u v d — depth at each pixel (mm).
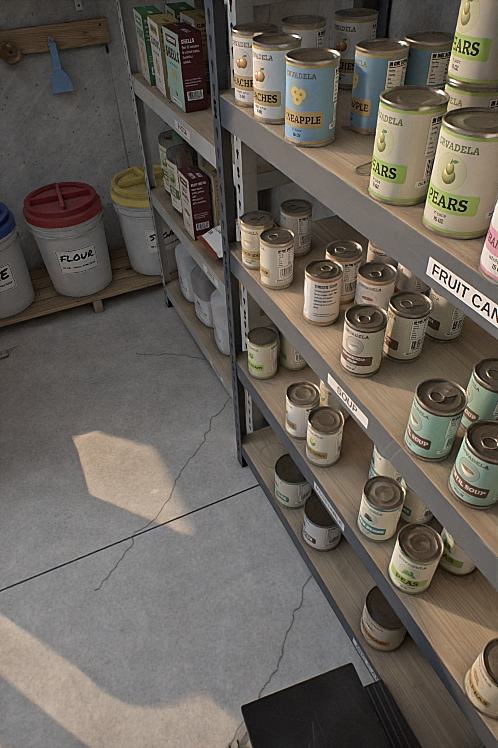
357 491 1130
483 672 780
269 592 1441
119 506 1651
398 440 802
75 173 2330
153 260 2369
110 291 2349
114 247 2615
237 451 1735
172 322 2311
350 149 789
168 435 1851
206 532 1577
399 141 609
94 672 1312
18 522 1623
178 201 1822
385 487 1005
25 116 2119
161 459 1777
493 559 671
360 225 709
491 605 949
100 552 1542
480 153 531
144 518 1618
